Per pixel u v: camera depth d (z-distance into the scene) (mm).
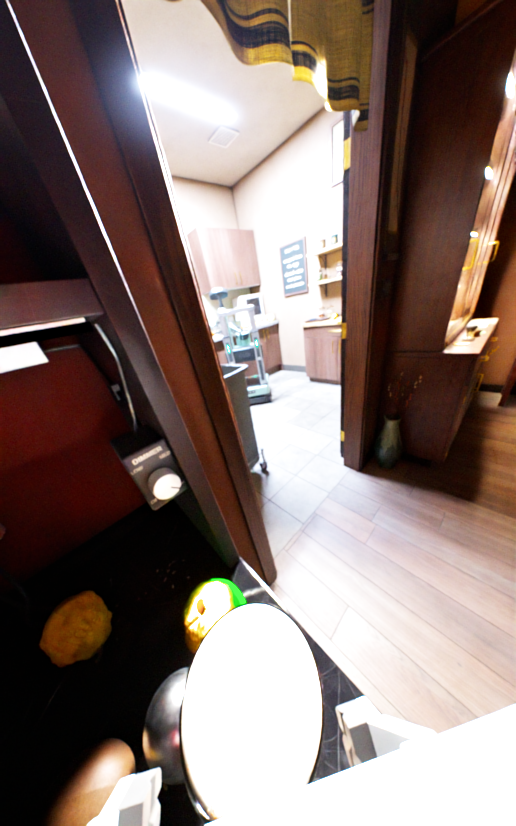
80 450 384
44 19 263
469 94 762
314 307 3118
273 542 1235
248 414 1469
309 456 1829
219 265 3021
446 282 1014
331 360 2859
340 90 634
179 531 411
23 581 376
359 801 52
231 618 162
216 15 392
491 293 1901
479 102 756
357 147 824
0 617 333
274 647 144
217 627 159
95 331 218
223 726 120
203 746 116
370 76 704
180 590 321
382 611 897
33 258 293
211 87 1713
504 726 62
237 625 158
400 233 1063
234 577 324
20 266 287
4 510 337
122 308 160
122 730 218
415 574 987
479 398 2134
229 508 720
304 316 3298
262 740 114
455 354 1103
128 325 165
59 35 273
